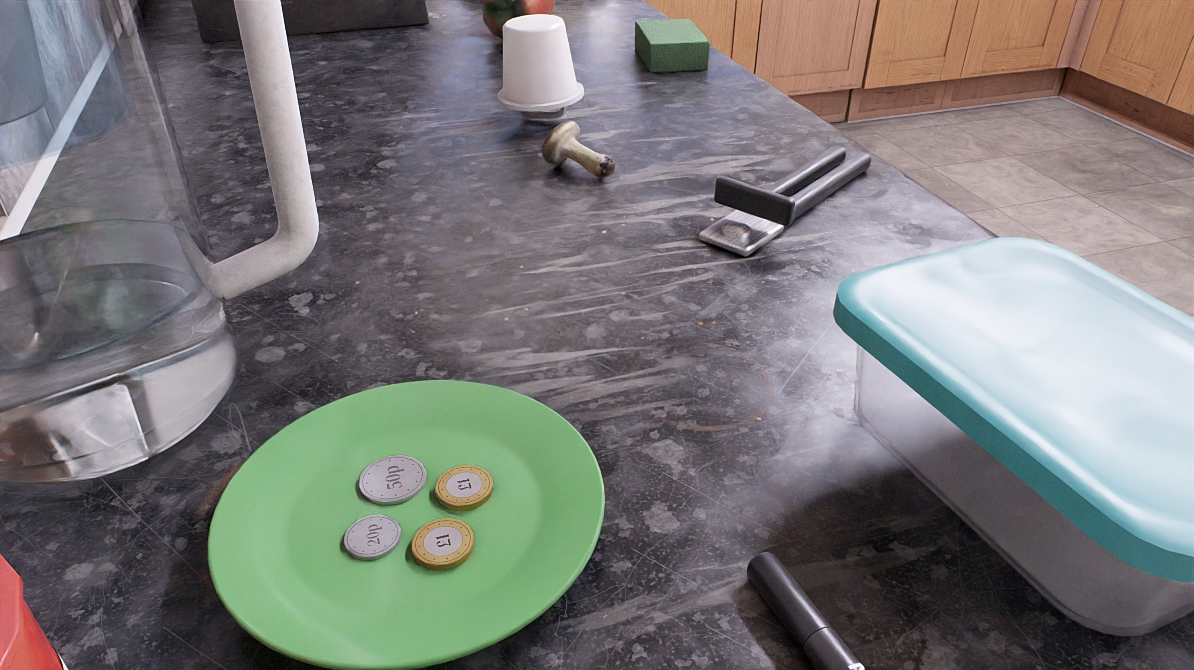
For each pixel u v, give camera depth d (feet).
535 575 0.992
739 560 1.061
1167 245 7.983
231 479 1.100
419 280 1.619
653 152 2.136
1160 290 7.312
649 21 2.821
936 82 10.661
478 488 1.113
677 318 1.512
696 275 1.636
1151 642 0.963
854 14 9.583
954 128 10.447
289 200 1.249
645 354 1.422
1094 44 10.482
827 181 1.896
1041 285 1.211
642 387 1.348
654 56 2.634
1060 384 1.021
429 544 1.035
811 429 1.266
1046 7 10.320
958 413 0.998
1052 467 0.892
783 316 1.519
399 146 2.165
